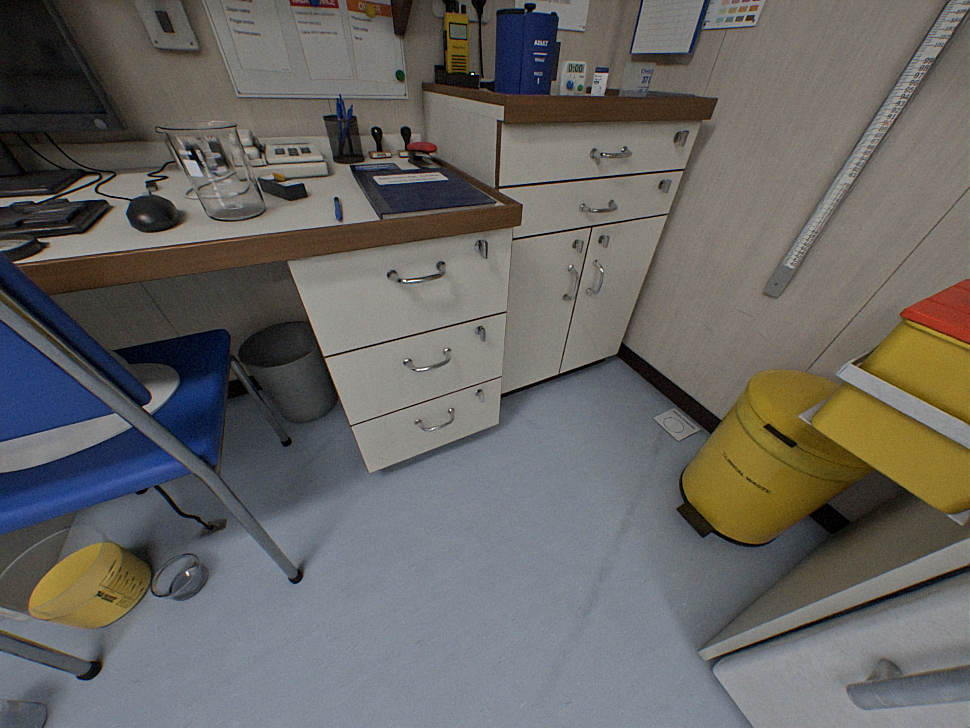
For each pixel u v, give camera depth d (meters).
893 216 0.690
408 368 0.782
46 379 0.377
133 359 0.716
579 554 0.888
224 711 0.652
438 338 0.768
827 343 0.843
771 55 0.787
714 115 0.923
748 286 0.966
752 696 0.587
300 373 1.037
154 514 0.927
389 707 0.664
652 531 0.939
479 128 0.734
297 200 0.646
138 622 0.750
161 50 0.717
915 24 0.605
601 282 1.012
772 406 0.727
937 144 0.620
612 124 0.768
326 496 0.982
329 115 0.868
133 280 0.440
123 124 0.659
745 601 0.821
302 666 0.705
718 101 0.906
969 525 0.362
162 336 1.037
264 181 0.652
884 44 0.641
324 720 0.648
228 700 0.664
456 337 0.791
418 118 0.998
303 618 0.765
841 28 0.682
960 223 0.621
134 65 0.713
